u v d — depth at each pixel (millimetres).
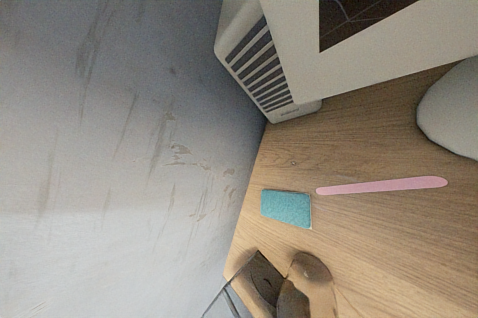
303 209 118
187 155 127
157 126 99
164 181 115
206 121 134
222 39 73
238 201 235
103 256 92
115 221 93
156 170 107
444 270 71
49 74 59
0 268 61
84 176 75
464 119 69
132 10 74
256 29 65
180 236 145
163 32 88
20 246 64
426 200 79
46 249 71
